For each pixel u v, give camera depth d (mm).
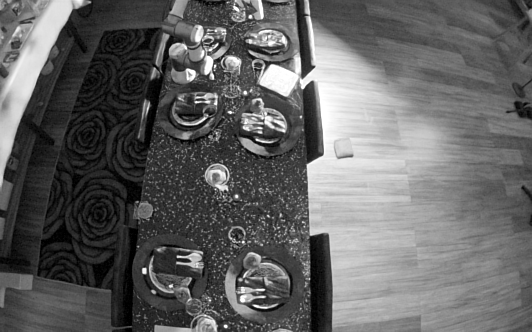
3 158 1360
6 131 1386
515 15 3706
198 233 1196
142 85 2304
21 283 1471
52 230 1763
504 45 3217
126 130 2132
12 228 1528
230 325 1061
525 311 1826
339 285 1855
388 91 2542
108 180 1965
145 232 1169
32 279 1602
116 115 2173
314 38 2701
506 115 2661
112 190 1941
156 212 1208
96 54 2395
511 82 2909
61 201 1855
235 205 1259
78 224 1812
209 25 1635
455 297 1863
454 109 2570
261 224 1238
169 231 1184
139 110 1344
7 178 1648
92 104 2191
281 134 1369
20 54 1456
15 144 1690
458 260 1983
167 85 1462
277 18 1737
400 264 1943
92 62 2355
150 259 1123
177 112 1376
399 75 2642
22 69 1474
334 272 1888
